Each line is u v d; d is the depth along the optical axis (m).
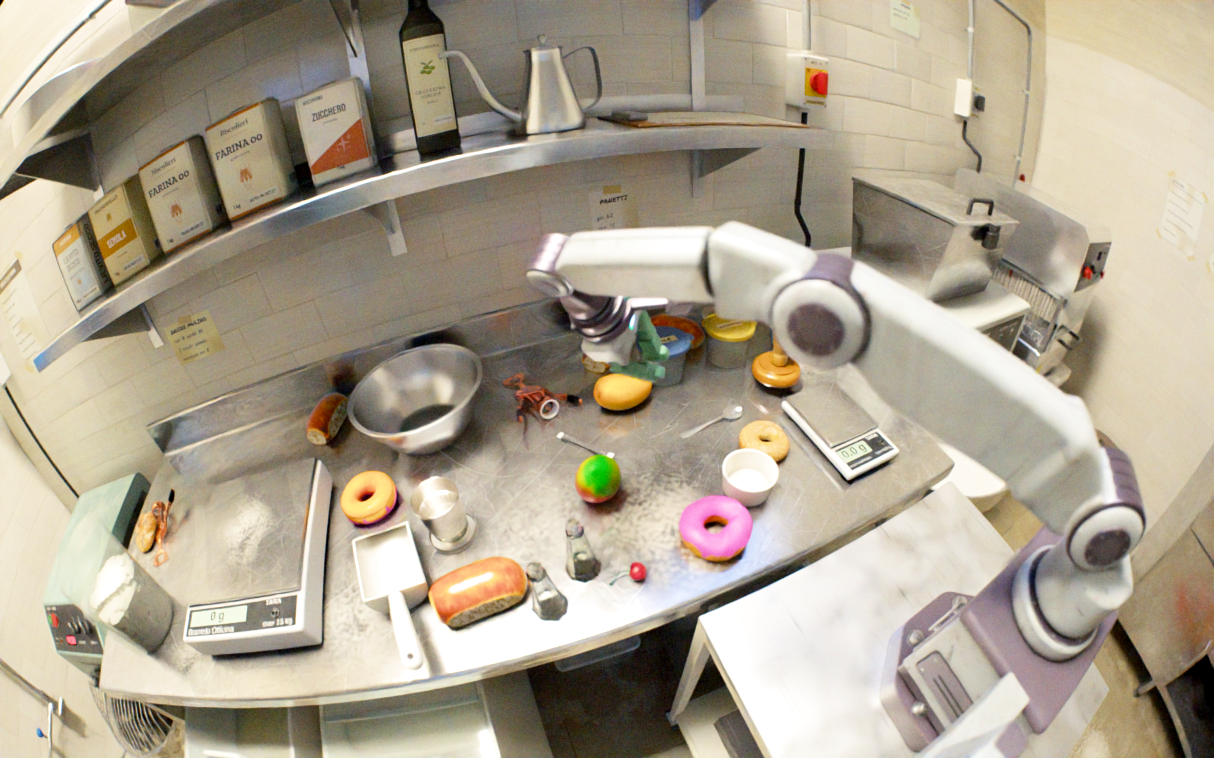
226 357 0.766
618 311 0.452
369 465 0.754
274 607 0.459
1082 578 0.197
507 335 0.986
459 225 0.820
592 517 0.652
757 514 0.633
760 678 0.457
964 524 0.573
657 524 0.635
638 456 0.741
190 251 0.413
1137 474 1.000
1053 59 0.841
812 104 0.810
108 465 0.724
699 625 0.539
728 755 0.828
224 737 0.530
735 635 0.507
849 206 1.093
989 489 0.858
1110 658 0.743
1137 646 0.605
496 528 0.644
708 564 0.577
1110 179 0.860
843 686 0.428
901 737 0.356
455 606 0.499
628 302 0.464
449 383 0.870
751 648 0.490
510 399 0.876
